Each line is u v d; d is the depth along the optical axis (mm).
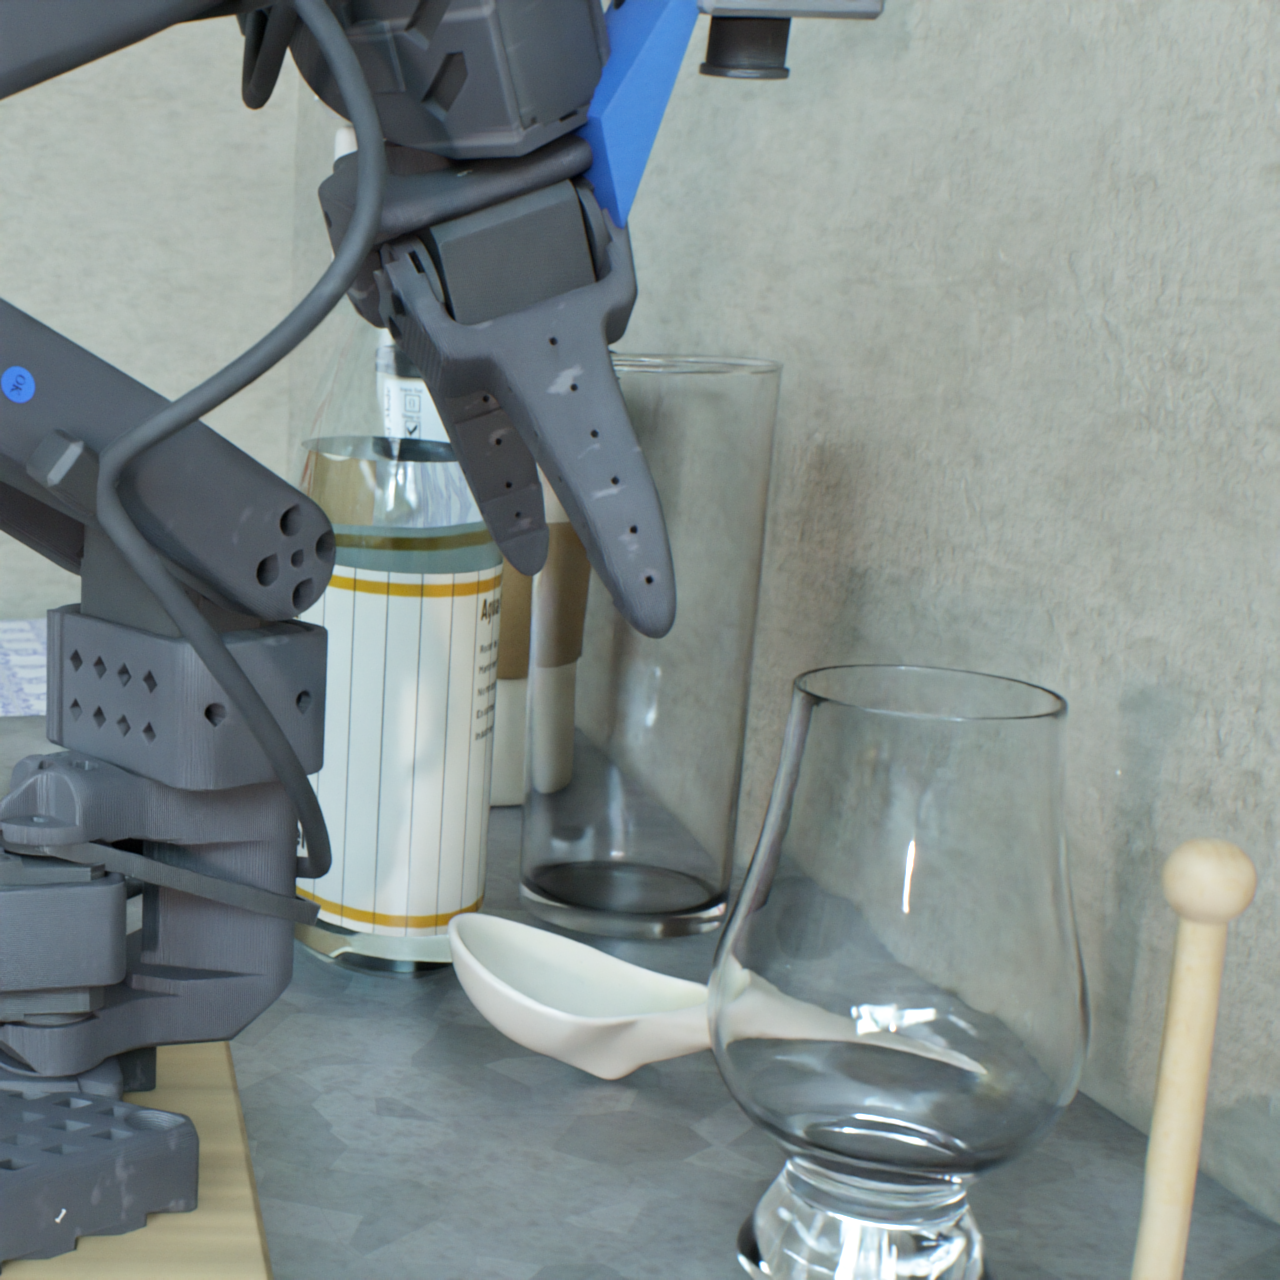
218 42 1207
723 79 652
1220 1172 428
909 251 544
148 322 1240
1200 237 427
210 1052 448
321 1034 505
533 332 386
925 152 535
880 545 564
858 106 568
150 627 383
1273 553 408
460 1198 418
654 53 372
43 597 1272
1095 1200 416
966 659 522
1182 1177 293
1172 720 441
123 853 383
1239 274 416
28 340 333
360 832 522
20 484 350
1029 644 494
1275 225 405
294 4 339
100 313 1236
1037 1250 395
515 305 394
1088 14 463
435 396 453
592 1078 479
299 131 1216
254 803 393
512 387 388
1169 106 436
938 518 534
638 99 375
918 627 545
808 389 602
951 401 526
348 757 521
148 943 407
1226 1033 425
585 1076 480
